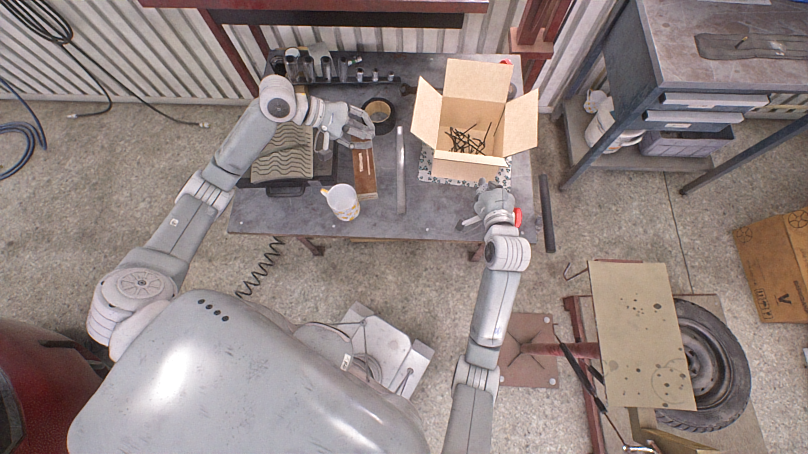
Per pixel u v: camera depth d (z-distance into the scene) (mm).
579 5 1397
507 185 985
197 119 2055
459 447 507
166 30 1600
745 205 1811
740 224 1775
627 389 757
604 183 1868
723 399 1272
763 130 1966
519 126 851
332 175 944
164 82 1942
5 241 1808
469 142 1028
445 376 1551
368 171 958
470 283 1693
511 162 1012
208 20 1147
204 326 423
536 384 1527
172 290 513
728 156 1912
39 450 846
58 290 1714
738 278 1681
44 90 2041
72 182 1922
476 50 1641
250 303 554
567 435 1465
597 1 1378
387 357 1357
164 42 1678
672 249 1736
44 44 1711
